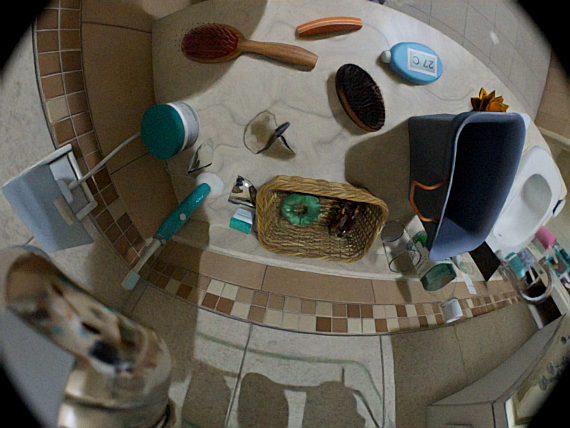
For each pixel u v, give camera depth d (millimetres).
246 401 144
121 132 170
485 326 181
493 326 170
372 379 169
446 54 93
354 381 171
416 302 281
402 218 302
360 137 223
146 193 268
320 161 263
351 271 332
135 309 214
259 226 278
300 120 224
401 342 215
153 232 305
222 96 210
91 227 148
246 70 181
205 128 248
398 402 126
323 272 342
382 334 235
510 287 247
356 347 219
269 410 137
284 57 154
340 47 141
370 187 275
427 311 258
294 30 134
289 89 195
